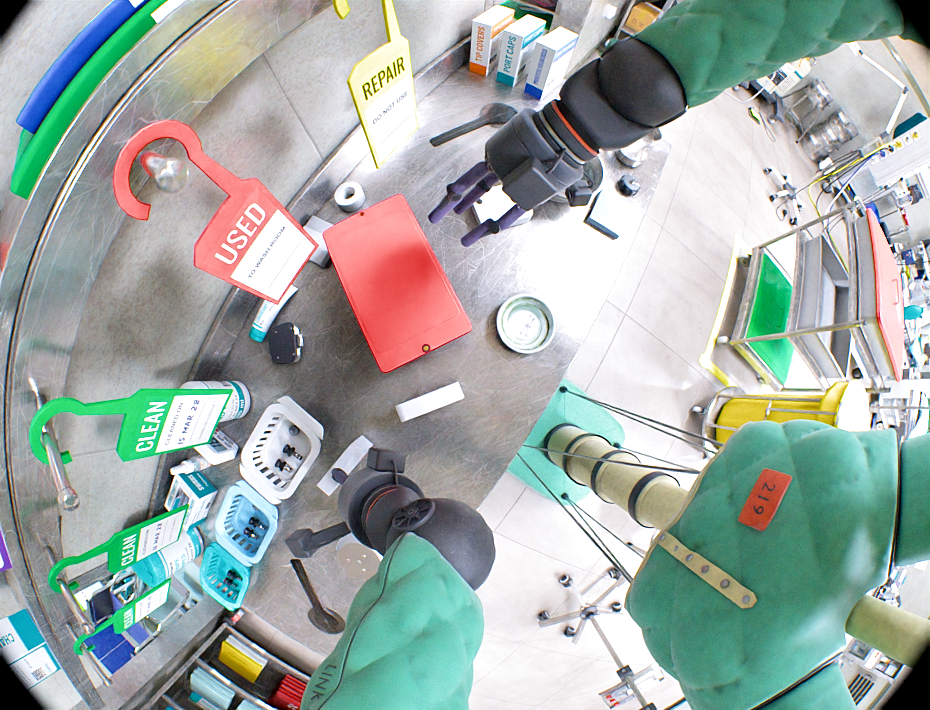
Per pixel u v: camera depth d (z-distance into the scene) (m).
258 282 0.153
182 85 0.059
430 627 0.107
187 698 0.497
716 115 1.588
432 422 0.497
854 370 1.420
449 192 0.290
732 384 1.386
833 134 1.168
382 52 0.115
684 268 1.433
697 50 0.102
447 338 0.421
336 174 0.498
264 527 0.457
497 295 0.518
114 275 0.212
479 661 1.207
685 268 1.433
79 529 0.194
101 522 0.252
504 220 0.308
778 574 0.132
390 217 0.433
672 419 1.359
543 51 0.430
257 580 0.453
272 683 0.951
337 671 0.079
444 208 0.312
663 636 0.196
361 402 0.496
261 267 0.148
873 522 0.077
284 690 0.834
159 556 0.319
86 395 0.213
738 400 1.114
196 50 0.052
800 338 0.883
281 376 0.495
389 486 0.270
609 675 1.193
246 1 0.051
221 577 0.444
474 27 0.434
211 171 0.085
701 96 0.136
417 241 0.431
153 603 0.129
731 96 1.635
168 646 0.572
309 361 0.499
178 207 0.260
